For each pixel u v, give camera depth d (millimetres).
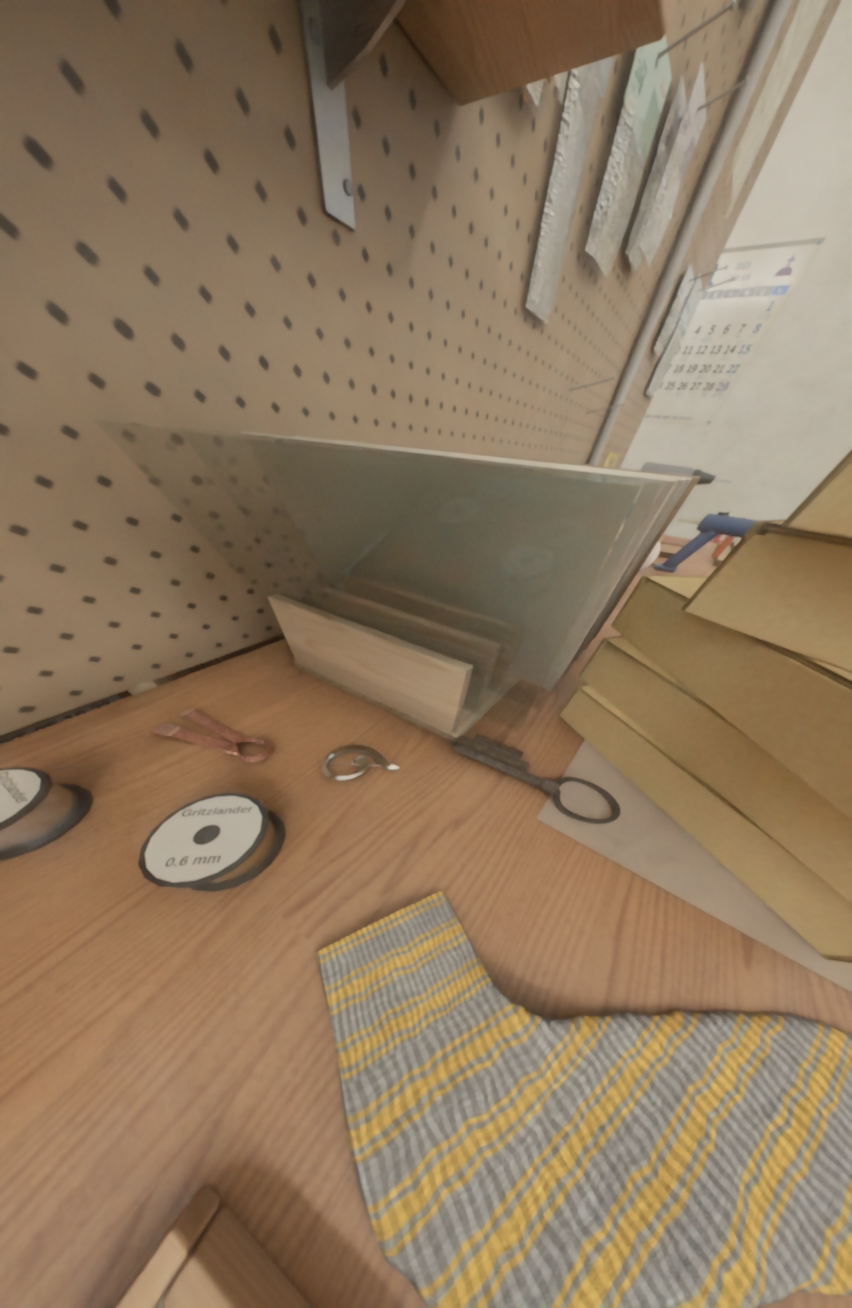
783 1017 128
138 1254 83
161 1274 74
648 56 276
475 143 225
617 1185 94
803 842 137
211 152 147
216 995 122
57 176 125
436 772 214
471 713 249
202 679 271
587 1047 115
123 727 223
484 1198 91
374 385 265
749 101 444
